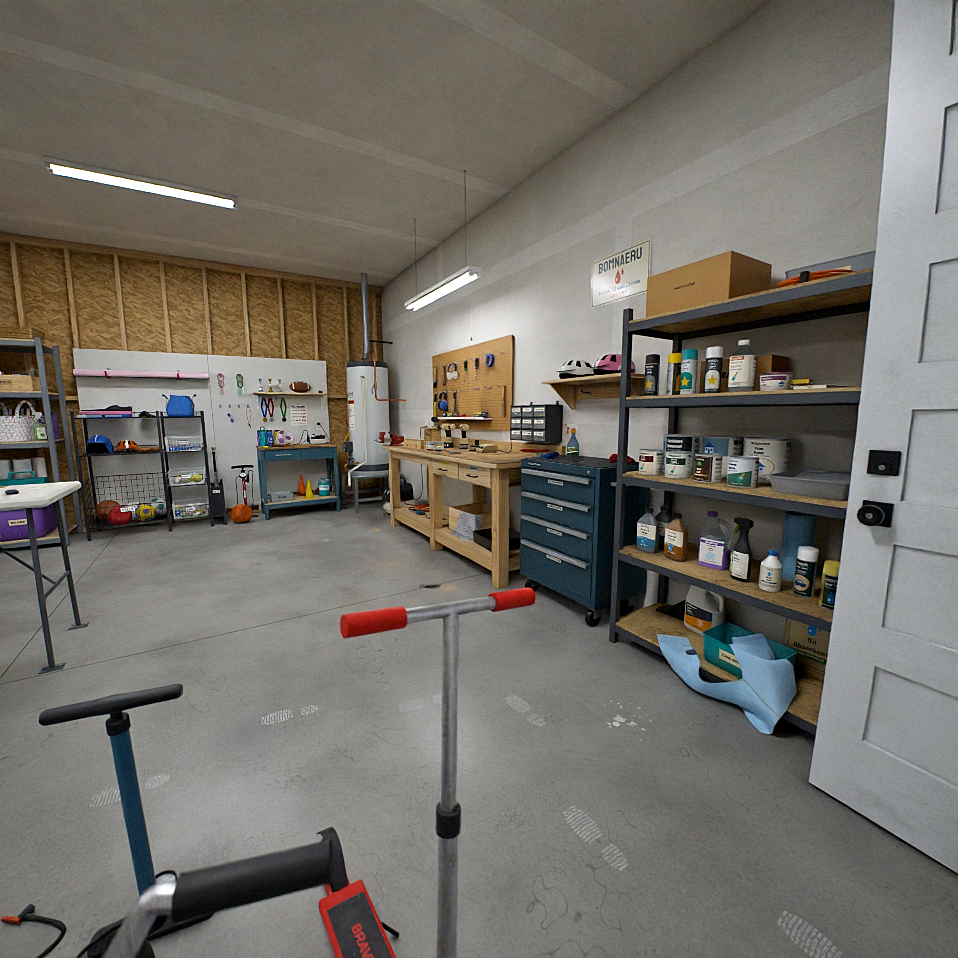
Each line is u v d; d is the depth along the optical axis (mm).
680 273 1845
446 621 664
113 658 2120
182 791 1357
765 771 1422
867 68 1537
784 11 1737
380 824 1252
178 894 340
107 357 4443
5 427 3736
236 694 1851
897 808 1160
